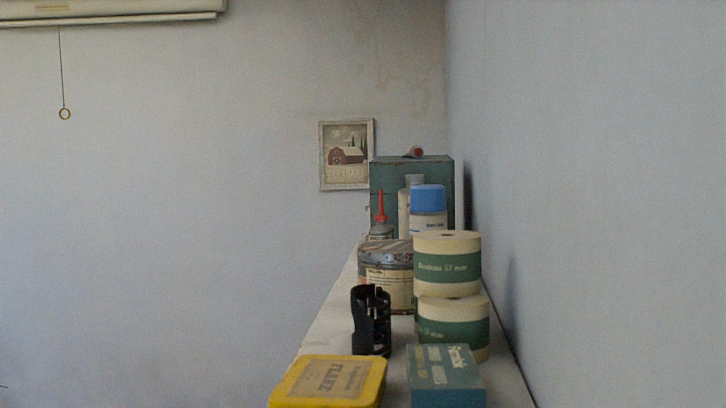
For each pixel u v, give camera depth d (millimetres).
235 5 2275
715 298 208
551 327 472
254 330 2407
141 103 2345
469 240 645
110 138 2371
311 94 2287
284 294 2381
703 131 215
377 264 793
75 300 2456
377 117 2276
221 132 2332
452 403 488
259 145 2325
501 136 741
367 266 803
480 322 618
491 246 862
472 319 612
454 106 1694
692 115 224
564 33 416
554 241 457
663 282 253
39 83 2370
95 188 2398
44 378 2505
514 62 633
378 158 1289
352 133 2273
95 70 2346
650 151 265
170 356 2448
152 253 2407
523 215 592
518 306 631
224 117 2324
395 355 650
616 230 312
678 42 235
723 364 204
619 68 304
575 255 396
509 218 685
